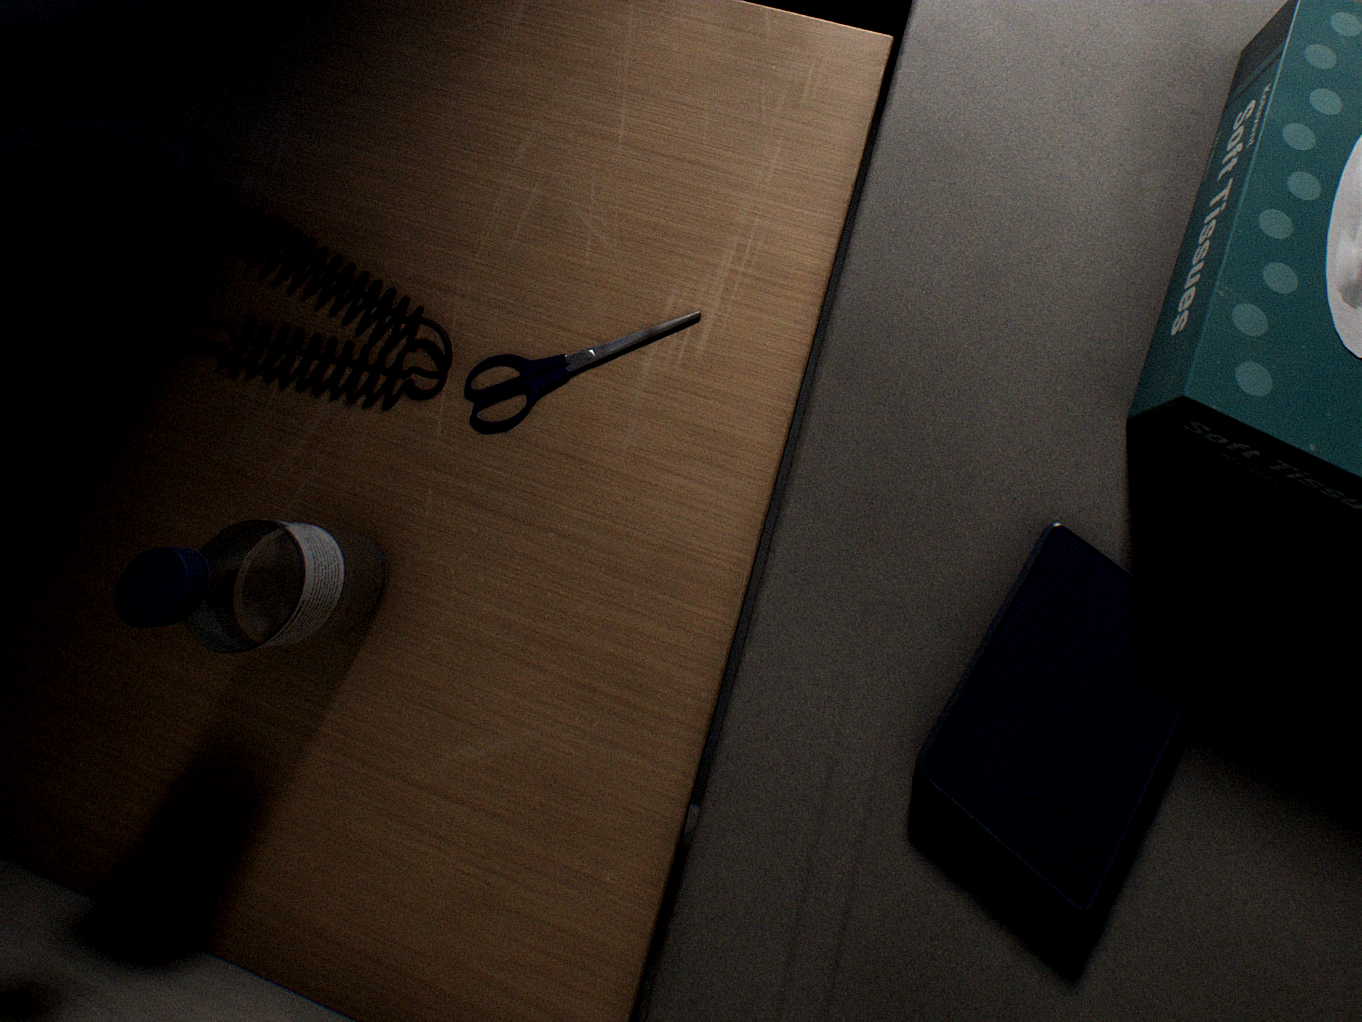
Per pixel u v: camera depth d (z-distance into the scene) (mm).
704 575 580
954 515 394
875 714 363
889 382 420
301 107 746
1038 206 455
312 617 492
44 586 594
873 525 394
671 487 605
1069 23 502
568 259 678
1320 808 344
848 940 333
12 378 584
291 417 635
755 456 611
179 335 664
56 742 555
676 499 601
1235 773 350
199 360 656
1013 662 358
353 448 624
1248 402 351
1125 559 384
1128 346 423
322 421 633
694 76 743
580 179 707
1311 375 354
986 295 436
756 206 691
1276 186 389
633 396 632
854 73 739
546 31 769
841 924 335
